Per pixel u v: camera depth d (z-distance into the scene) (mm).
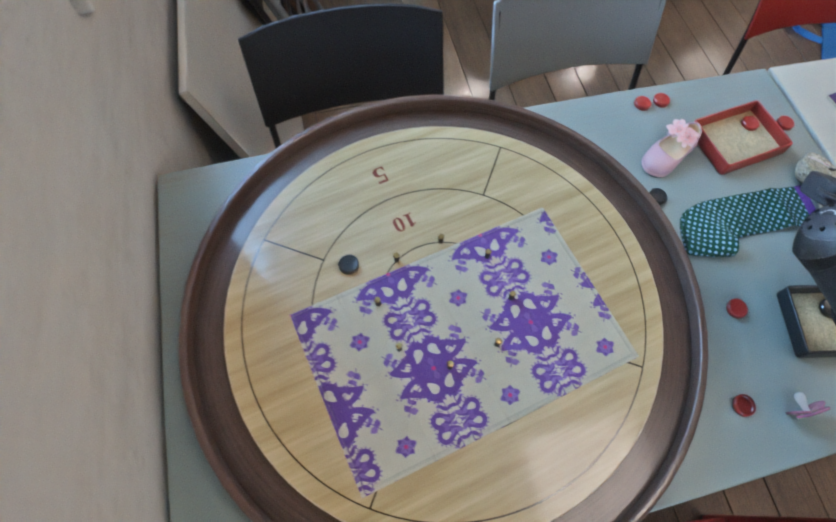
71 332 550
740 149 924
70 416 517
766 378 757
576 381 724
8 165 496
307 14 956
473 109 929
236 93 1285
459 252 802
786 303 788
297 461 671
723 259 837
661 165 882
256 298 763
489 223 826
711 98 981
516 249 807
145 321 740
